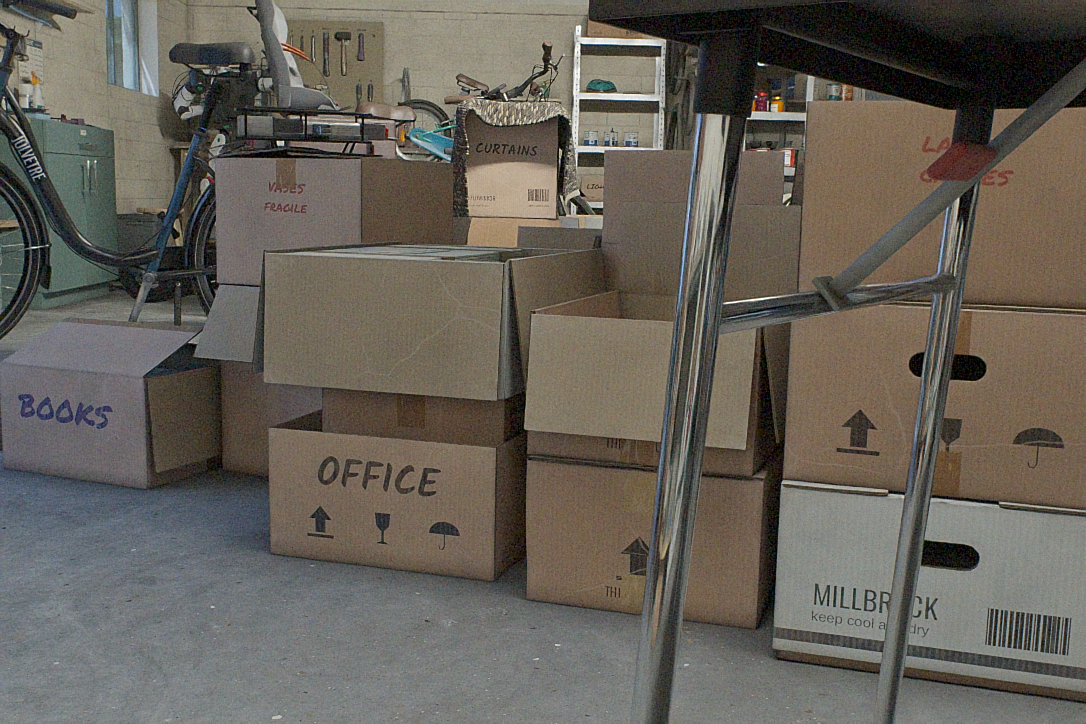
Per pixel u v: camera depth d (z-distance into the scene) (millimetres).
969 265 1419
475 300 1762
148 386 2288
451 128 6931
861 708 1393
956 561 1635
